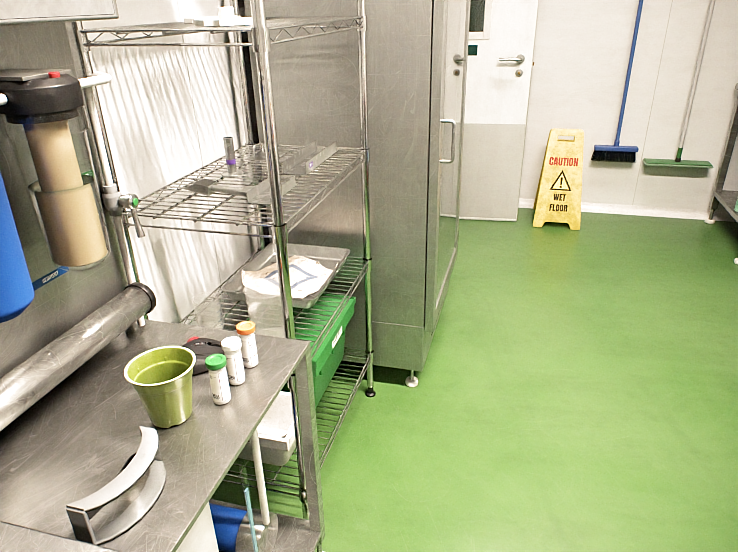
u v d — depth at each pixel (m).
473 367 2.342
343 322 1.888
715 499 1.709
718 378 2.242
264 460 1.596
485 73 3.453
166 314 1.597
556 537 1.601
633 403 2.116
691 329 2.571
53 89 0.844
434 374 2.304
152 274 1.516
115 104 1.318
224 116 1.797
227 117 1.816
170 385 0.941
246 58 1.899
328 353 1.775
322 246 1.943
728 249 3.356
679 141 3.680
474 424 2.030
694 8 3.352
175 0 1.497
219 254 1.852
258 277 1.821
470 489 1.763
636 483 1.771
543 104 3.798
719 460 1.851
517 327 2.617
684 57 3.472
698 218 3.814
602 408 2.094
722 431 1.972
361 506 1.713
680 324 2.611
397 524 1.651
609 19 3.489
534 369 2.321
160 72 1.466
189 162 1.633
